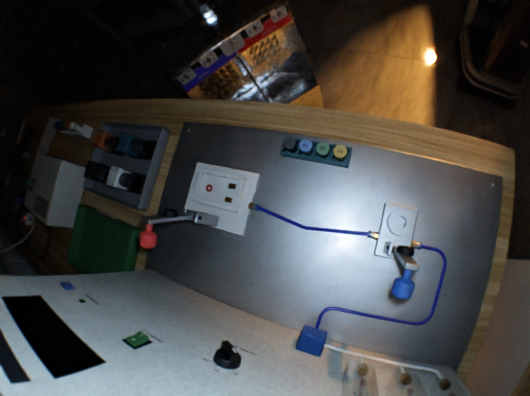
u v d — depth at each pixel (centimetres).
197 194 52.6
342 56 146.1
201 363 25.2
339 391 24.7
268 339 36.3
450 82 121.7
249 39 74.6
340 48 147.5
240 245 49.0
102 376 17.0
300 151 47.2
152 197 59.5
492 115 110.4
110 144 61.4
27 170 90.4
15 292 21.5
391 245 34.5
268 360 29.8
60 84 236.4
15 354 12.4
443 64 124.3
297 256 45.3
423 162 40.8
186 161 56.5
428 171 40.2
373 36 141.6
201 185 53.1
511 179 35.2
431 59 127.2
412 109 127.5
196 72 76.9
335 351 36.2
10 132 111.6
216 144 54.6
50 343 17.2
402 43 134.7
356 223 43.0
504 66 79.0
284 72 110.7
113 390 15.9
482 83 98.7
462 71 111.4
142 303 35.9
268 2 68.3
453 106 119.6
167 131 59.6
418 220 39.6
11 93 198.5
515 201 100.0
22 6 153.1
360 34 144.7
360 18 146.6
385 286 39.5
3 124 125.3
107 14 267.7
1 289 19.8
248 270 47.7
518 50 63.7
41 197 61.4
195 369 23.7
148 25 188.0
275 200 48.3
